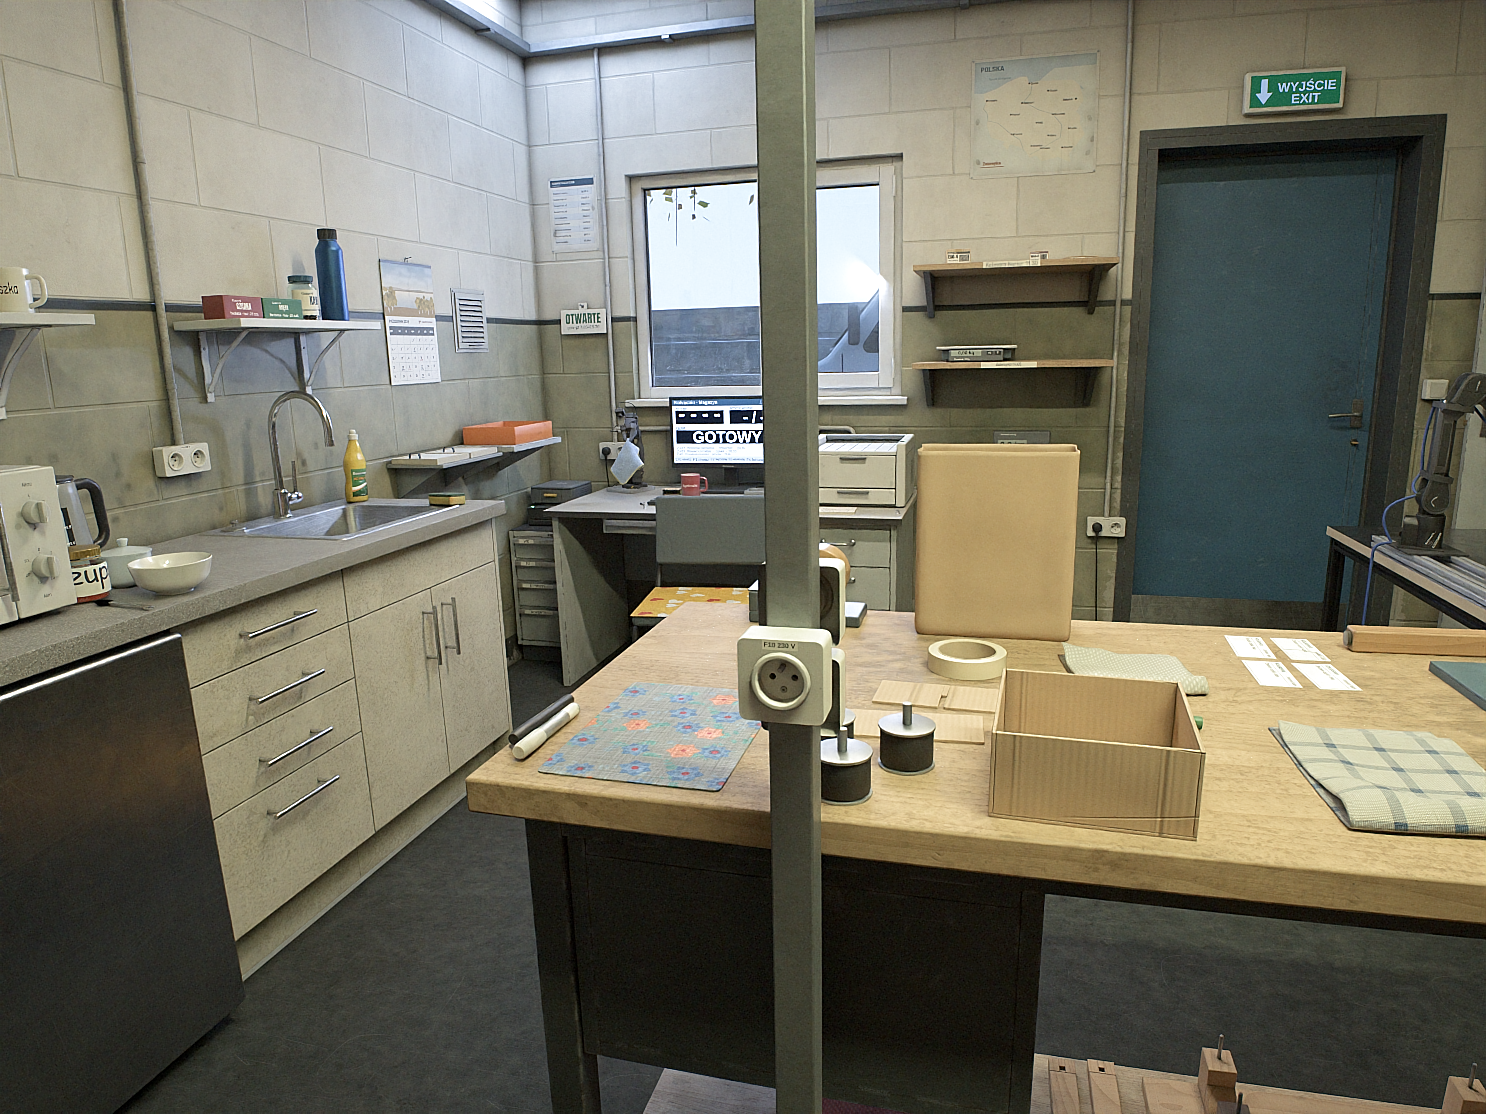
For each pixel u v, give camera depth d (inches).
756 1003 38.98
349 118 116.13
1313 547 148.70
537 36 155.92
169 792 66.83
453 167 138.87
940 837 32.95
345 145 115.69
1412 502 136.24
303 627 82.06
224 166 97.52
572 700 45.45
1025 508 52.23
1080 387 145.38
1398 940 80.26
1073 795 32.57
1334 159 136.19
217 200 96.87
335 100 113.48
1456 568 85.44
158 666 65.66
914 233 146.95
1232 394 147.06
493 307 151.65
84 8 80.99
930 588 54.70
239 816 75.40
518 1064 69.42
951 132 142.23
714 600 126.42
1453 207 126.72
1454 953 78.08
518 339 159.95
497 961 81.68
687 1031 40.27
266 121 102.85
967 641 50.89
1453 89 123.65
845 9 139.82
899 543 134.82
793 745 31.96
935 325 149.18
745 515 131.67
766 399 29.57
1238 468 149.19
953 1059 37.07
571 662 150.70
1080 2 133.62
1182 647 51.89
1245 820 32.83
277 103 104.29
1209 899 32.63
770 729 32.07
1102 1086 54.89
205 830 70.11
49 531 63.51
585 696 46.87
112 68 84.12
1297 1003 73.11
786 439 29.68
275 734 79.12
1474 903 28.58
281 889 80.20
